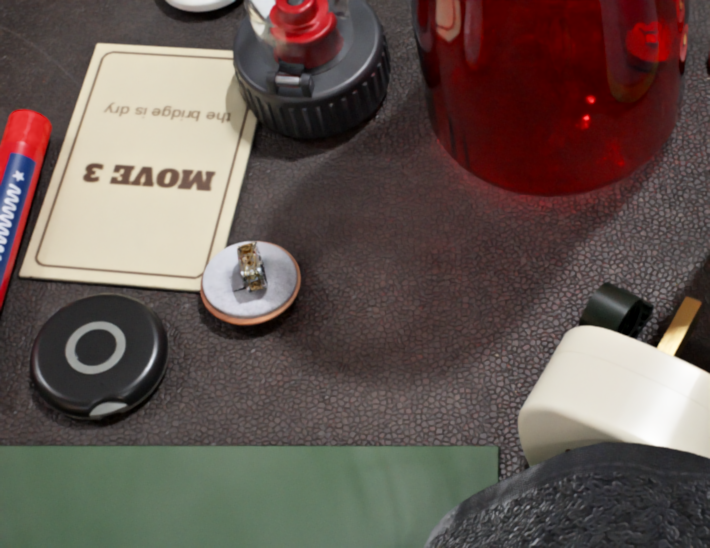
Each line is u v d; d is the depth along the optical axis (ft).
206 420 1.318
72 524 1.266
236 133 1.481
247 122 1.487
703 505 1.051
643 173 1.419
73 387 1.317
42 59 1.563
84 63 1.555
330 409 1.313
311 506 1.255
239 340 1.359
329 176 1.449
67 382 1.320
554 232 1.392
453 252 1.390
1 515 1.276
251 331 1.363
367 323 1.357
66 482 1.287
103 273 1.405
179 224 1.428
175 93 1.516
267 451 1.286
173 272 1.399
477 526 1.099
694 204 1.395
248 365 1.344
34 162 1.451
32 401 1.344
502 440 1.282
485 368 1.321
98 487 1.282
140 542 1.251
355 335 1.351
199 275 1.394
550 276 1.366
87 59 1.558
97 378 1.320
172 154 1.474
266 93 1.426
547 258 1.377
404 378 1.323
